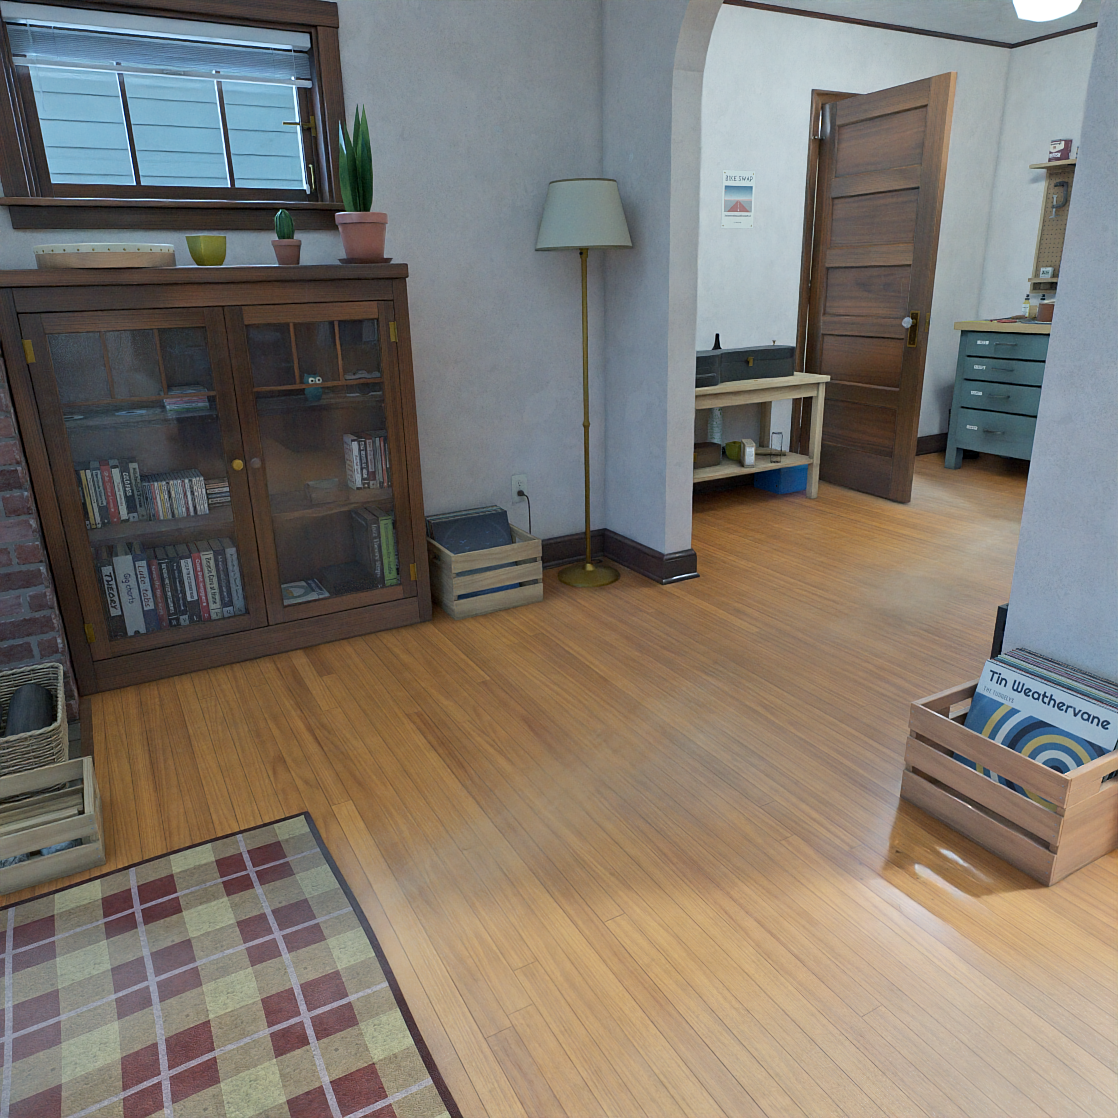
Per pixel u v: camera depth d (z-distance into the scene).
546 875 1.769
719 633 2.937
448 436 3.302
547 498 3.593
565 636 2.945
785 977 1.498
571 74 3.157
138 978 1.525
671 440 3.271
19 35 2.392
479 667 2.726
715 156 4.319
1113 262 1.766
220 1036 1.403
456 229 3.103
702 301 4.515
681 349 3.181
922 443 5.647
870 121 4.293
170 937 1.619
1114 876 1.724
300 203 2.785
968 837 1.847
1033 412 4.706
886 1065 1.327
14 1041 1.403
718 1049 1.362
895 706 2.416
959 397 5.104
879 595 3.242
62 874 1.799
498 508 3.394
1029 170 5.145
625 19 3.035
